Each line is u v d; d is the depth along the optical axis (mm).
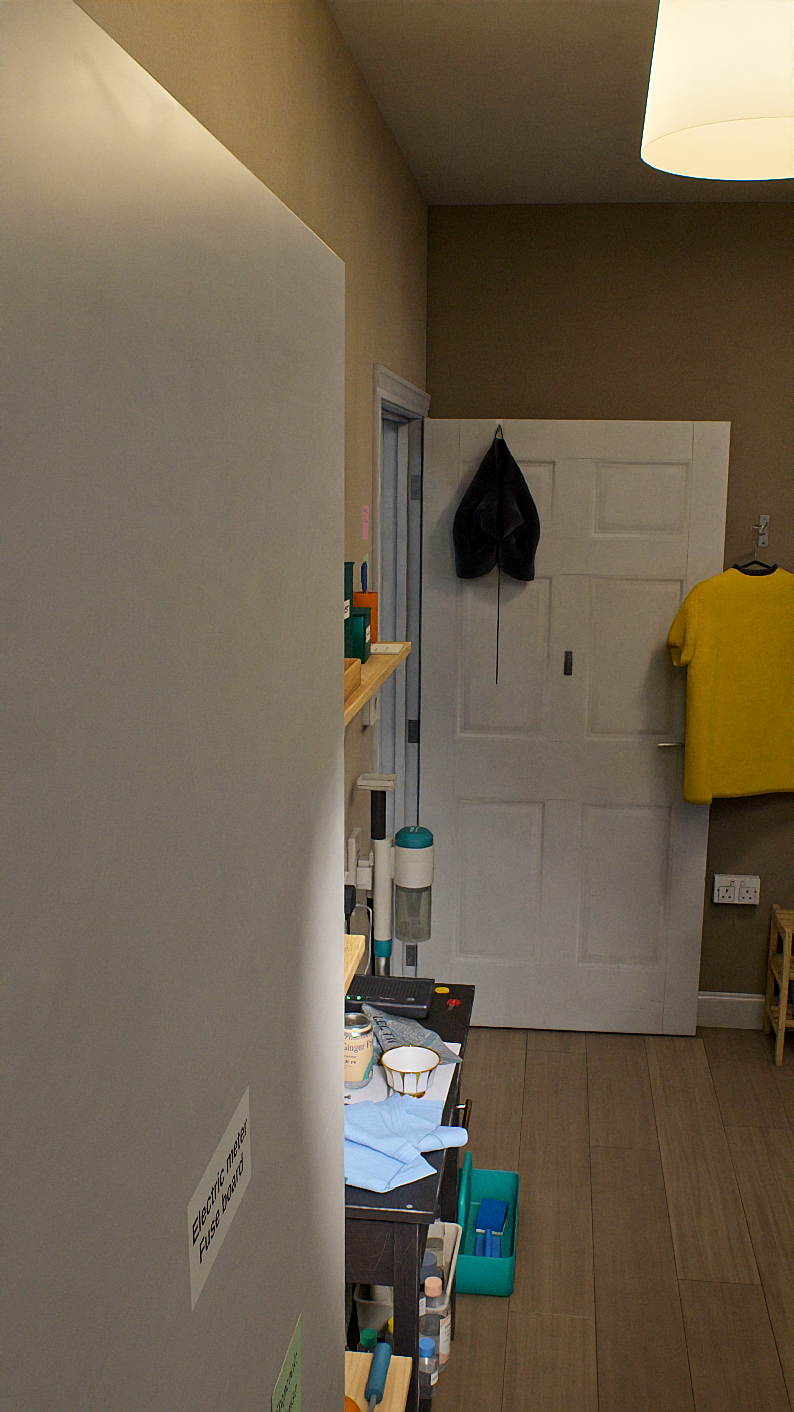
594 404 3809
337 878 818
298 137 1959
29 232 318
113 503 387
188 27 1380
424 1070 2064
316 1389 798
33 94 317
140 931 426
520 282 3770
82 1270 379
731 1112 3551
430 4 2137
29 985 335
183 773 470
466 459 3758
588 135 2961
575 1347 2571
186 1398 497
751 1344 2578
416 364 3608
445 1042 2227
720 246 3677
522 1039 4014
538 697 3875
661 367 3764
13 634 319
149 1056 439
